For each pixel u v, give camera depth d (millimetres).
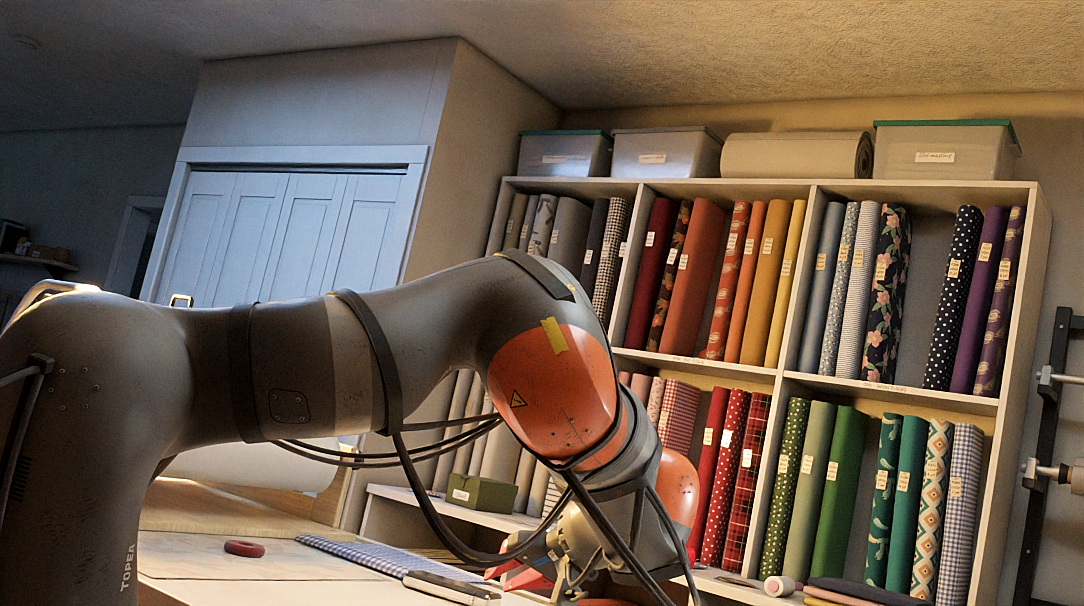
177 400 834
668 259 3369
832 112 3442
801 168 3159
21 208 6750
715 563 3033
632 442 1058
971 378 2736
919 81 3168
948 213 3061
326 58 4017
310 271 3803
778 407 2967
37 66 5225
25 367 741
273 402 876
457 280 968
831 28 2942
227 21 3968
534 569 1396
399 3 3431
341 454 1098
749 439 3040
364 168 3758
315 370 863
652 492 1121
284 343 870
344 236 3733
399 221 3527
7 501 751
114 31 4387
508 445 3669
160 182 5801
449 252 3650
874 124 2990
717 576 2760
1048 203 2962
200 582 1247
